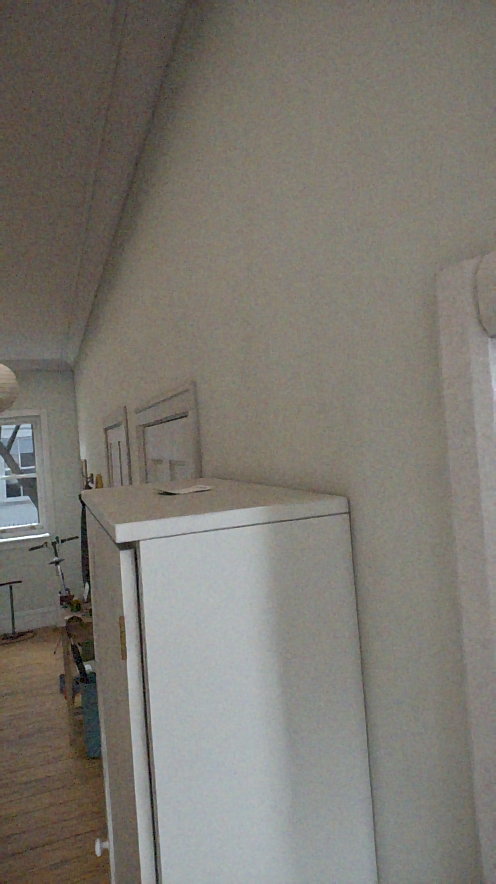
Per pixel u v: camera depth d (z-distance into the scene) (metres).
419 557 0.650
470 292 0.520
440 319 0.554
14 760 3.956
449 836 0.636
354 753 0.782
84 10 1.500
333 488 0.832
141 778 0.714
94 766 3.802
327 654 0.774
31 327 5.131
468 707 0.561
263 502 0.793
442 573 0.614
